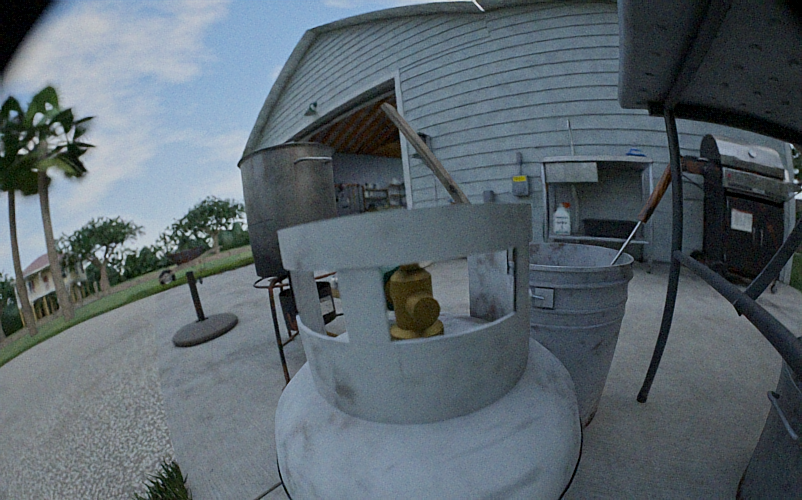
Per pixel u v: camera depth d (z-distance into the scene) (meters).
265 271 0.758
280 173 0.664
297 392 0.205
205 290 2.812
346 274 0.131
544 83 1.946
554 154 2.192
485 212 0.128
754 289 0.131
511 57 1.988
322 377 0.172
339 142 7.178
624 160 1.465
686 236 1.664
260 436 0.566
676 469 0.315
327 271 1.984
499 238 0.136
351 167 7.907
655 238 1.868
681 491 0.267
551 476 0.146
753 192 0.804
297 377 0.232
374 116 6.678
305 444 0.163
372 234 0.121
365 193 8.553
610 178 1.962
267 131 4.883
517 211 0.142
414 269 0.216
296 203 0.709
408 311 0.212
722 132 1.065
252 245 0.757
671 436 0.393
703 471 0.275
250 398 0.722
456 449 0.143
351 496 0.133
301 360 0.951
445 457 0.140
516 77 2.068
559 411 0.174
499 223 0.134
